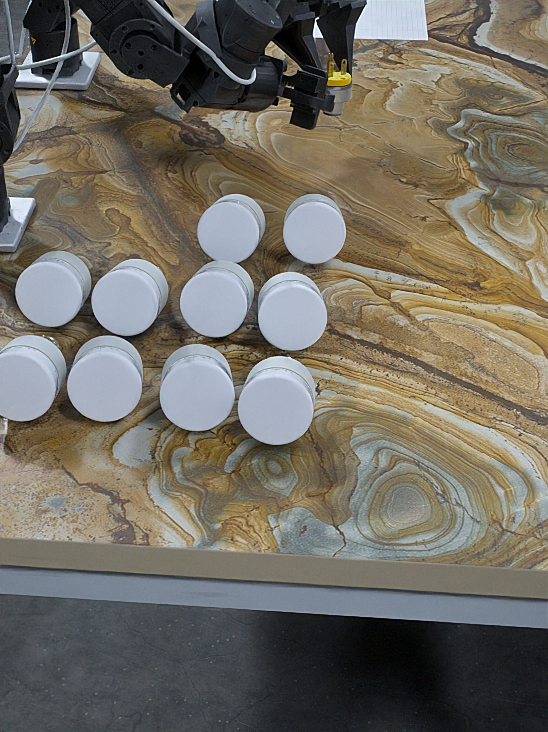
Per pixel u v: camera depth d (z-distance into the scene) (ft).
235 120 4.879
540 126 4.847
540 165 4.603
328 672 5.773
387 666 5.801
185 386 3.296
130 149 4.690
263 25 3.751
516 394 3.553
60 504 3.198
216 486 3.252
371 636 5.940
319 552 3.069
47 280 3.664
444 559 3.051
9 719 5.563
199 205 4.370
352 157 4.647
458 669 5.789
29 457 3.338
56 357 3.423
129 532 3.120
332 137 4.770
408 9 5.755
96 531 3.123
